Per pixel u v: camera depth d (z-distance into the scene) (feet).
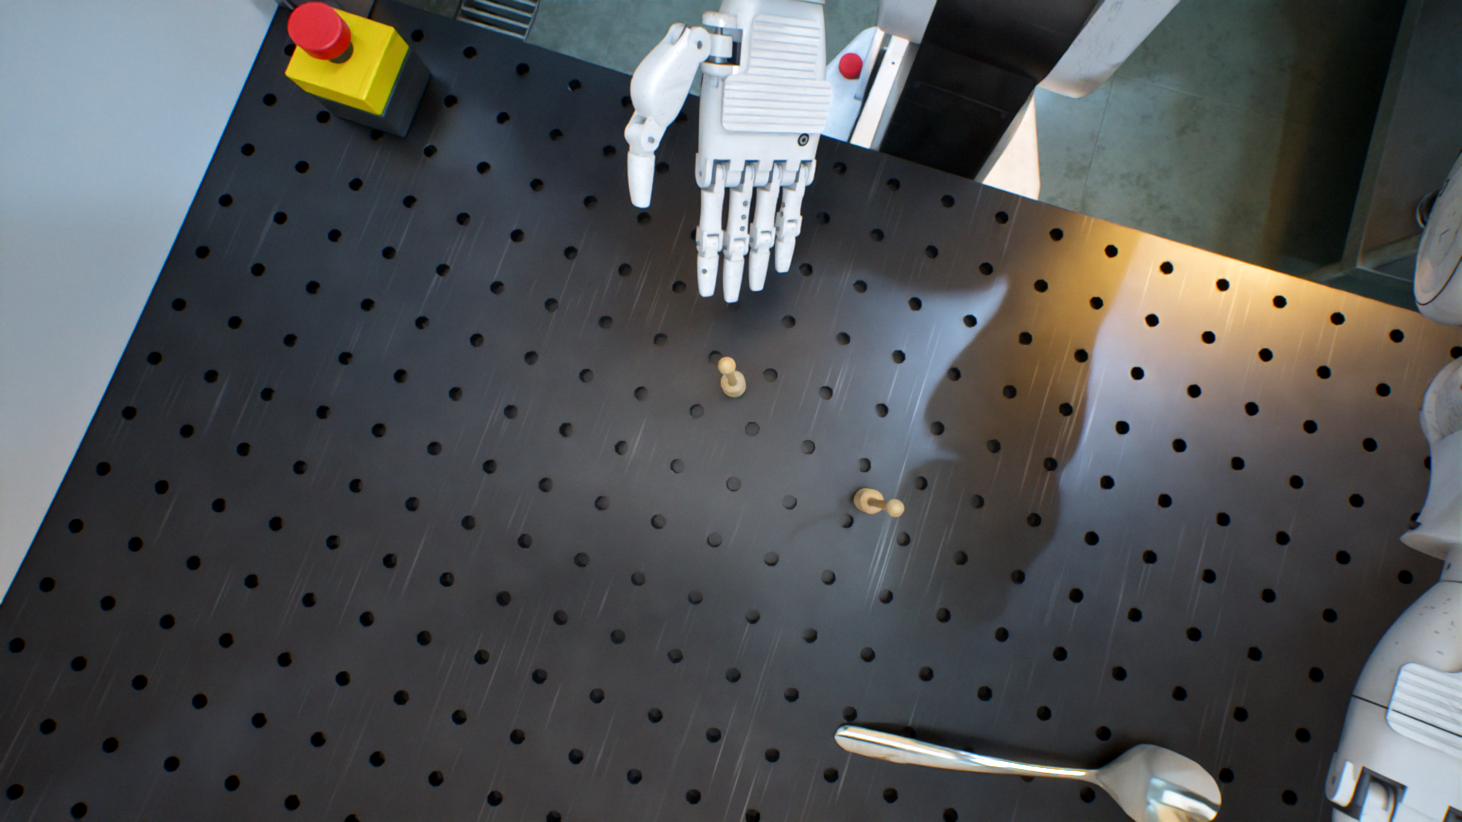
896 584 1.553
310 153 1.670
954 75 1.647
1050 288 1.631
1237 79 4.435
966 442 1.590
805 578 1.554
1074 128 4.399
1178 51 4.457
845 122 3.094
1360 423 1.594
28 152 1.318
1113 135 4.393
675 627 1.542
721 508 1.572
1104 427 1.593
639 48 4.462
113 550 1.563
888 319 1.623
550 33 4.474
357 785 1.505
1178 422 1.595
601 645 1.538
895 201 1.656
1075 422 1.595
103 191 1.460
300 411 1.598
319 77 1.504
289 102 1.685
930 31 1.523
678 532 1.566
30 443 1.488
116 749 1.515
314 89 1.538
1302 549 1.561
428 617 1.545
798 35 0.999
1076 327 1.621
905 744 1.468
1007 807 1.498
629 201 1.656
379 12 1.711
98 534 1.567
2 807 1.503
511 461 1.585
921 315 1.624
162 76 1.500
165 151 1.555
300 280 1.634
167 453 1.588
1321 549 1.561
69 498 1.576
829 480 1.580
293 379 1.607
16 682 1.531
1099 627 1.542
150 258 1.600
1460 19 3.700
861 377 1.607
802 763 1.509
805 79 1.052
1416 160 3.614
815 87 1.070
